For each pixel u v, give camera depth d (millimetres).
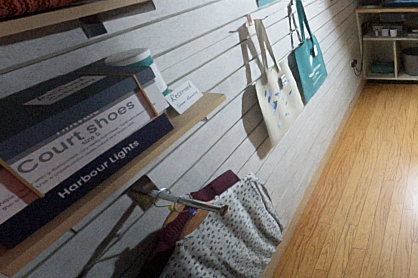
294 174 1405
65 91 368
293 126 1416
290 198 1349
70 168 319
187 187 734
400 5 2456
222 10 895
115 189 363
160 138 463
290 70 1400
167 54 686
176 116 534
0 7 250
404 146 1984
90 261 470
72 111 324
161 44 667
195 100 591
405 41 3061
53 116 302
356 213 1456
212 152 846
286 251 1243
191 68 771
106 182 361
